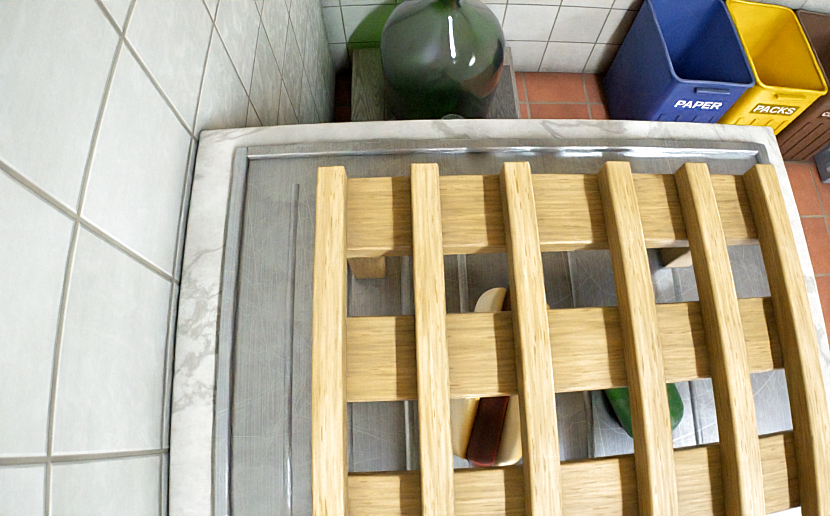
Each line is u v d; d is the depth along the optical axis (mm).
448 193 342
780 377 420
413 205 318
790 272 307
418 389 283
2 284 226
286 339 424
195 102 492
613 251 323
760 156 486
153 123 402
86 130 305
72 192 291
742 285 448
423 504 262
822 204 1478
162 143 420
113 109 338
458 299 440
